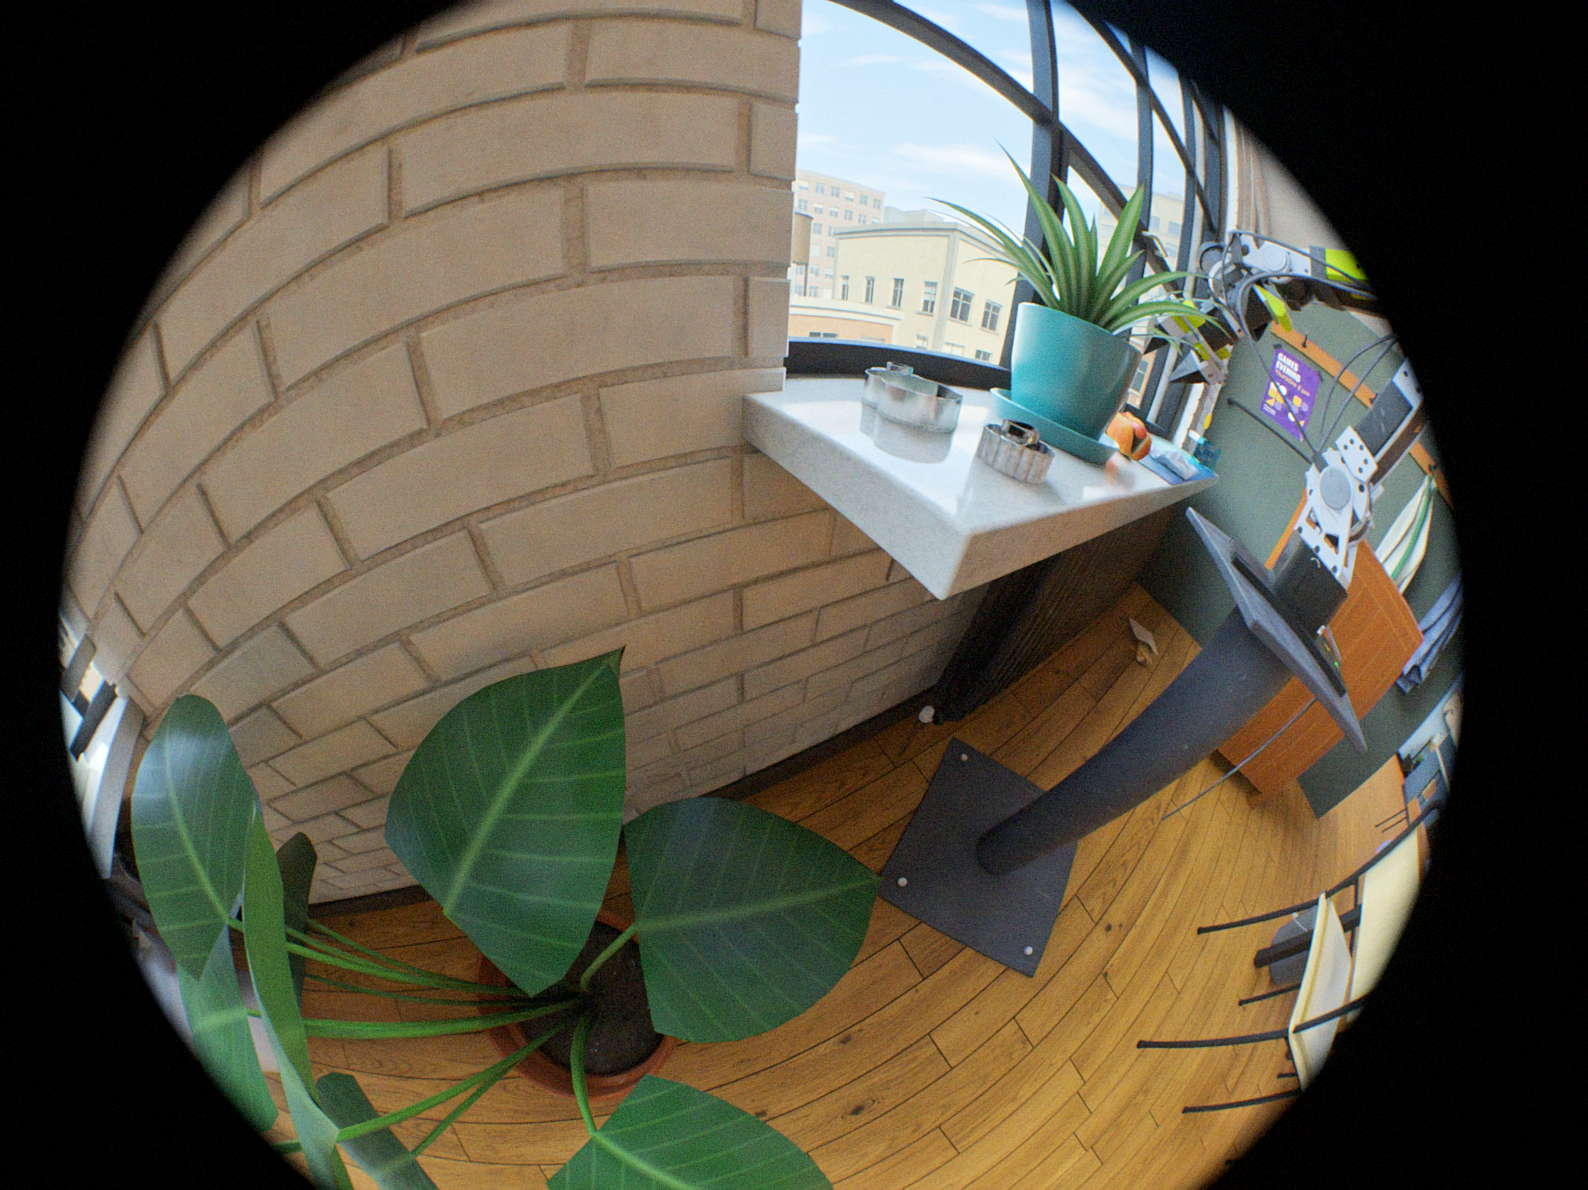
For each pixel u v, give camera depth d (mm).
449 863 189
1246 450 717
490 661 327
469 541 248
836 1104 391
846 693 732
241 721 167
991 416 305
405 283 104
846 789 873
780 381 278
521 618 316
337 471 150
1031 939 582
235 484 89
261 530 127
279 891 66
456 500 221
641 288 184
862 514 200
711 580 395
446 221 90
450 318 142
